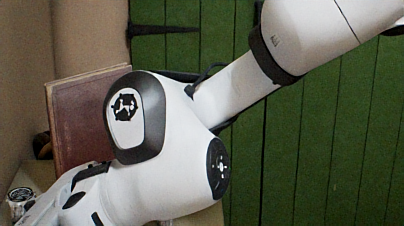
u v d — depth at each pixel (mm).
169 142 618
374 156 1658
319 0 572
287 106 1538
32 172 1047
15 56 1042
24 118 1108
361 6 572
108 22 1375
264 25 625
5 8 968
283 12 587
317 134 1591
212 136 636
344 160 1644
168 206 617
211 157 615
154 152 612
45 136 1127
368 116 1598
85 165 756
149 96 617
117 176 630
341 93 1551
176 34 1397
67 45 1378
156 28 1378
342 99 1560
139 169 619
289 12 582
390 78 1559
